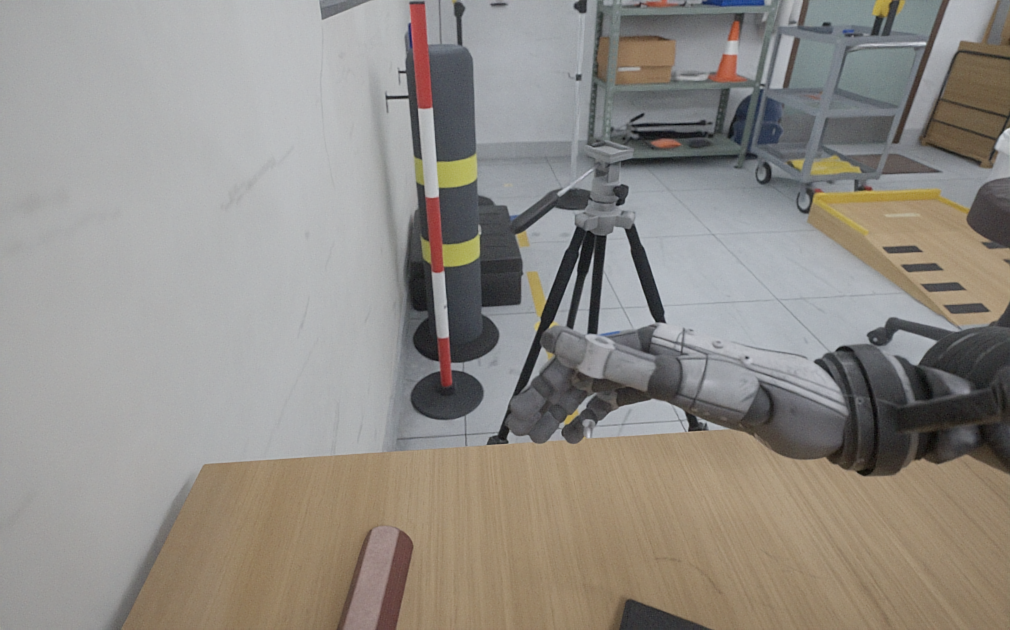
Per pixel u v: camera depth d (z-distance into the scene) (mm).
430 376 1697
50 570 281
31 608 268
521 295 2136
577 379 329
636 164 3529
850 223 2404
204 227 468
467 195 1574
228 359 501
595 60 3411
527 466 407
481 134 3605
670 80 3250
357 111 1217
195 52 467
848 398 263
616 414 1561
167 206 410
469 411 1569
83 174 320
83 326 314
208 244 473
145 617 315
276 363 626
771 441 286
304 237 761
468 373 1709
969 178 3219
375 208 1404
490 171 3446
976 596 319
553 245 2517
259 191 600
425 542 354
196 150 460
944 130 3687
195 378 439
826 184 3164
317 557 346
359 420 1072
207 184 477
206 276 467
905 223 2427
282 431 634
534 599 321
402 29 2415
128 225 361
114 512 333
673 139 3574
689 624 298
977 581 327
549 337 285
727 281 2209
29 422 272
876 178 2727
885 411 253
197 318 447
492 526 363
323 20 938
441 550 349
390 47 1919
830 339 1859
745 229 2641
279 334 641
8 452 259
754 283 2193
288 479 399
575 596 322
